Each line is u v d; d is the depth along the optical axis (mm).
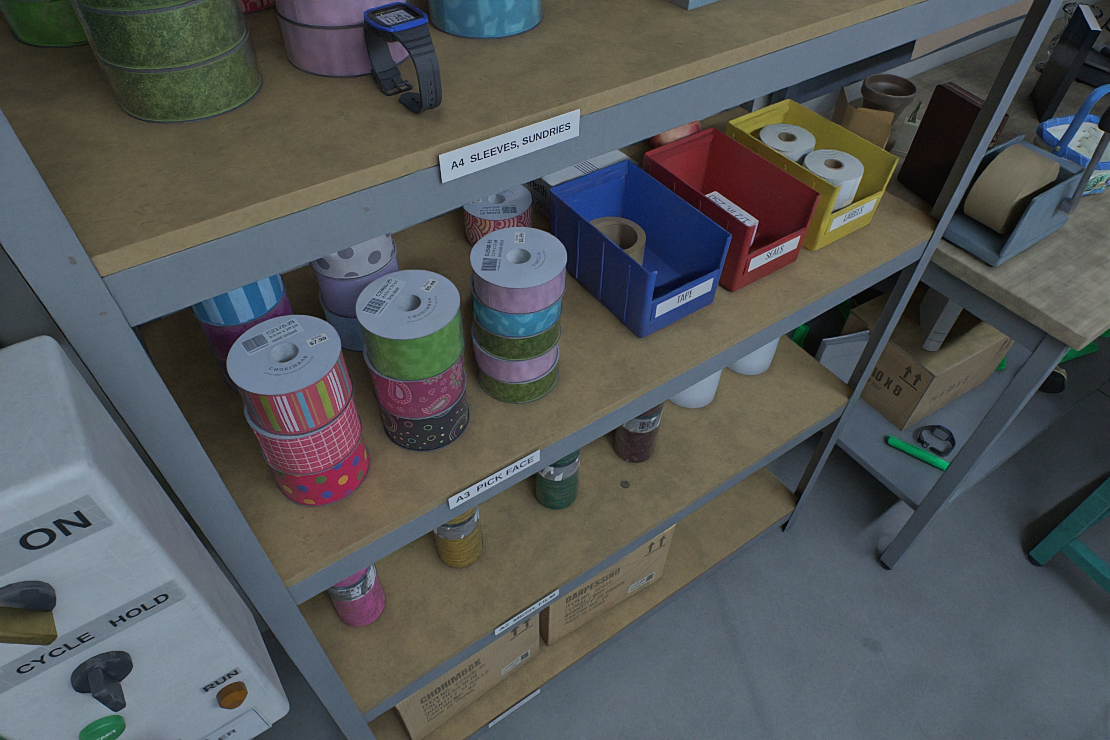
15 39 641
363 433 898
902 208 1240
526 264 809
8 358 406
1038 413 1919
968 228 1320
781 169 1090
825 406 1510
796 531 1941
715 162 1199
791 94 1494
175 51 510
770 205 1135
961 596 1820
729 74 663
